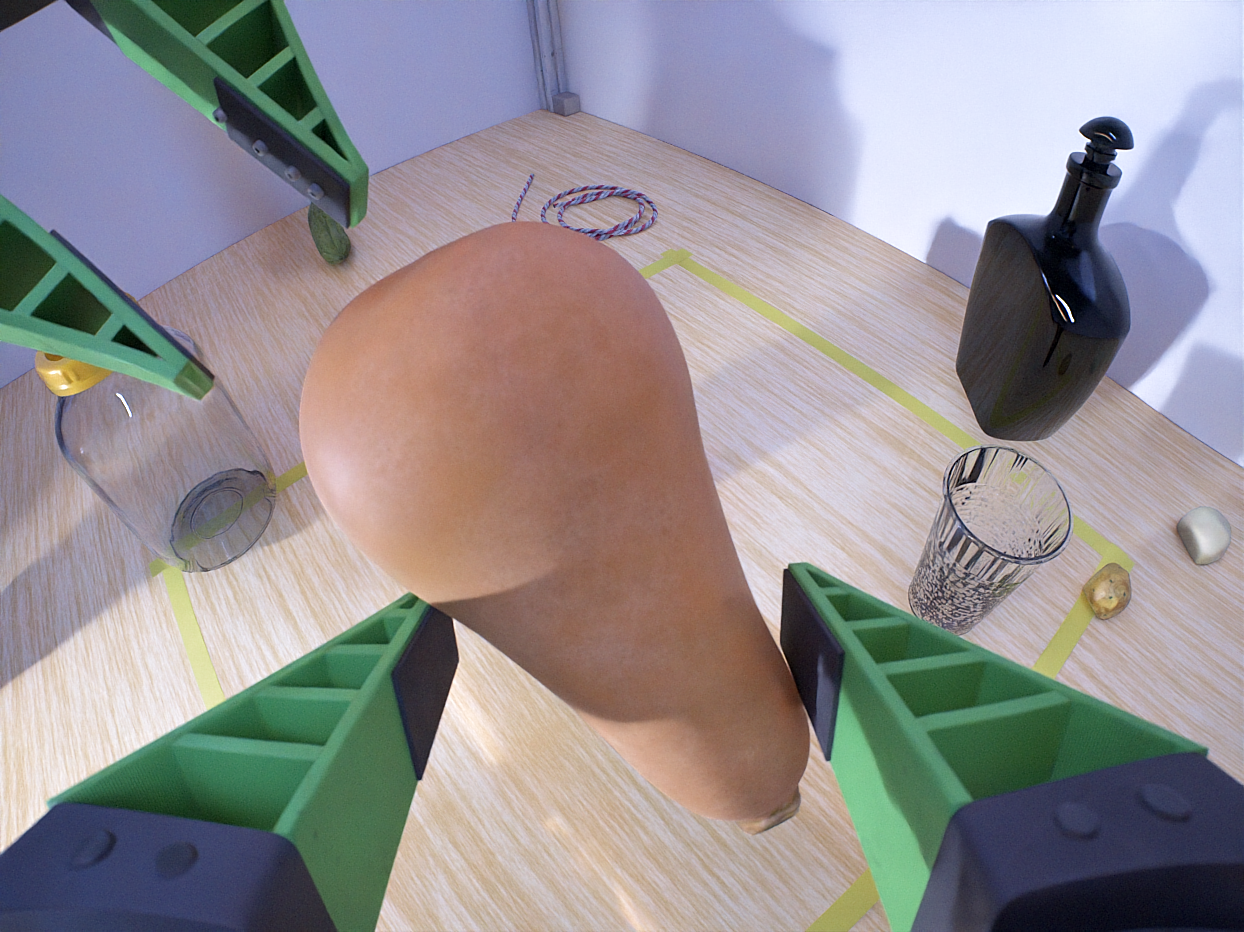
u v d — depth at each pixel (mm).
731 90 622
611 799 301
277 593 389
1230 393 370
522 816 298
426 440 83
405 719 94
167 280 668
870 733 80
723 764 101
